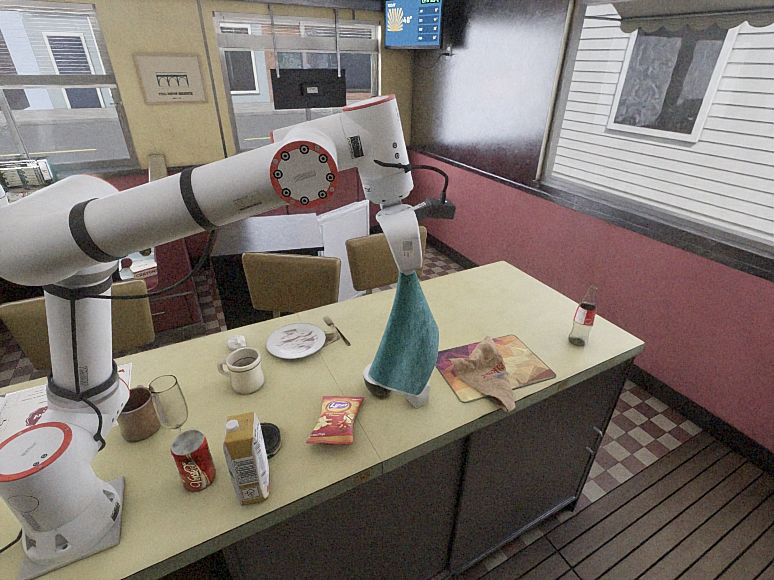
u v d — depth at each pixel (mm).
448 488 1203
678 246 2096
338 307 1478
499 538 1518
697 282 2060
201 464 820
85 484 722
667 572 1573
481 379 1135
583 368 1204
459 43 3232
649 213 2247
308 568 1036
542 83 2623
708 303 2036
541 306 1505
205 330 2909
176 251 2544
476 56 3096
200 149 3329
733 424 2054
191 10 2915
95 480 756
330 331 1348
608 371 1323
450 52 3345
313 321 1397
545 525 1725
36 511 666
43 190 583
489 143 3176
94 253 491
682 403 2257
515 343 1301
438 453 1090
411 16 3305
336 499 963
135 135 3082
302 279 1745
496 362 1185
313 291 1763
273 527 898
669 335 2245
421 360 794
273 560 951
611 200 2429
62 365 714
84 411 759
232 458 742
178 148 3252
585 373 1208
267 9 3126
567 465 1519
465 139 3421
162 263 2536
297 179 474
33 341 1422
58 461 665
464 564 1473
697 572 1575
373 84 3828
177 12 2883
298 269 1730
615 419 2242
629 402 2356
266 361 1210
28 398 1066
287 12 3197
